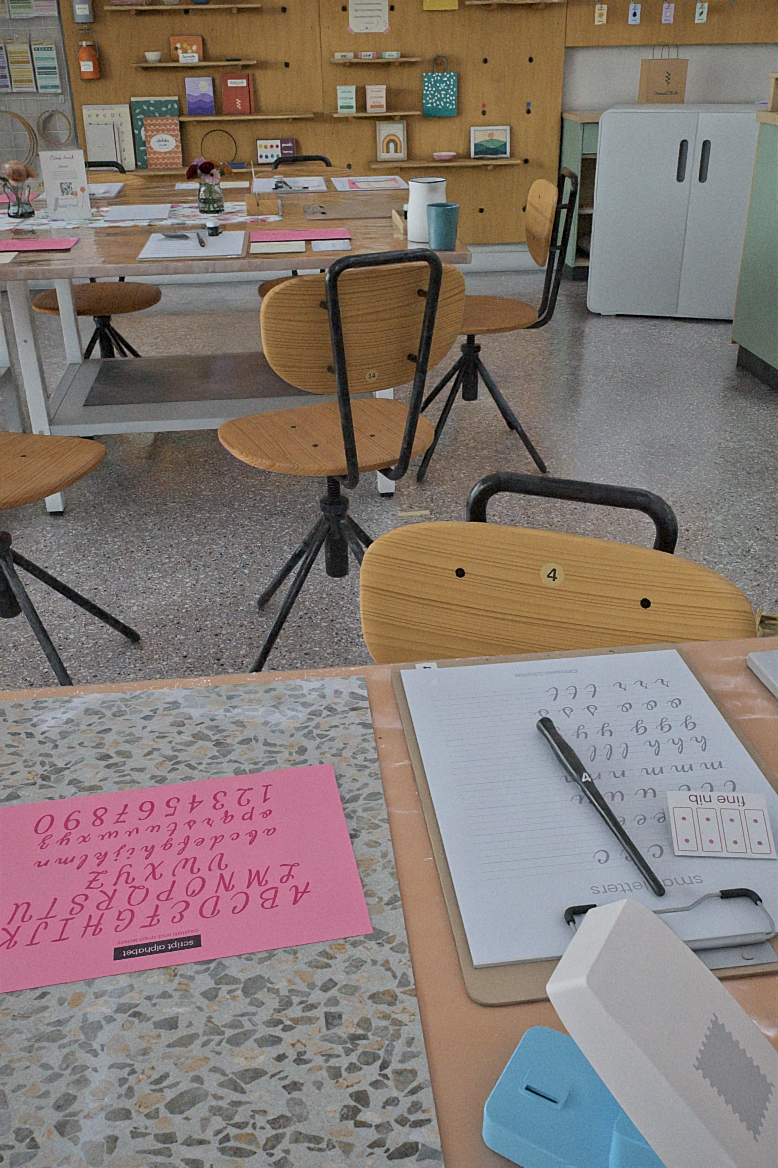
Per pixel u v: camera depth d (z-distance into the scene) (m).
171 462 3.395
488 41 5.309
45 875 0.665
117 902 0.643
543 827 0.691
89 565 2.756
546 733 0.766
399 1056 0.545
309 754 0.772
